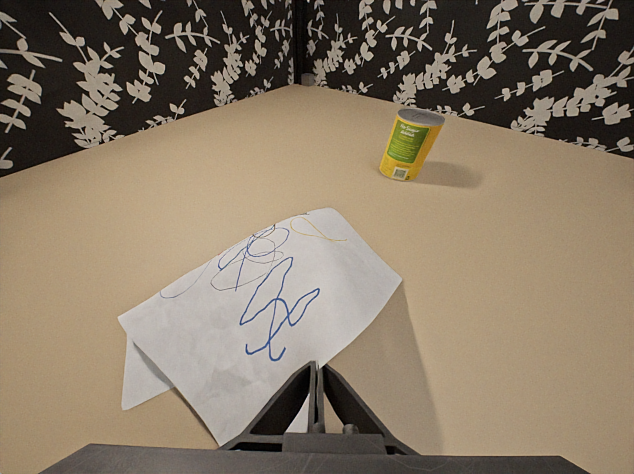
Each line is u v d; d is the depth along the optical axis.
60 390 0.161
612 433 0.151
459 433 0.151
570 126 0.490
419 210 0.319
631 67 0.395
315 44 0.714
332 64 0.723
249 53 0.615
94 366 0.173
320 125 0.535
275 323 0.144
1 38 0.294
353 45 0.651
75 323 0.195
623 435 0.150
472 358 0.184
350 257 0.198
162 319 0.170
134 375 0.169
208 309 0.170
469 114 0.590
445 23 0.508
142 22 0.406
